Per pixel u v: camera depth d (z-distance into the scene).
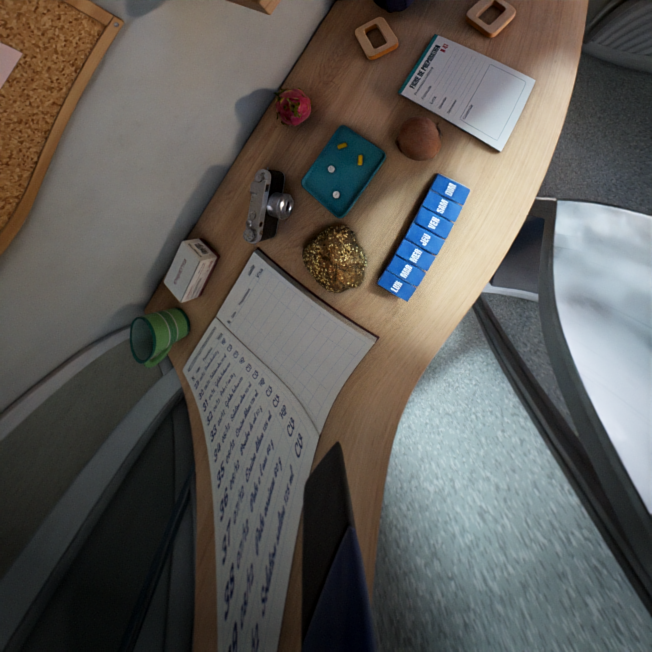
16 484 0.842
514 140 0.361
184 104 0.415
